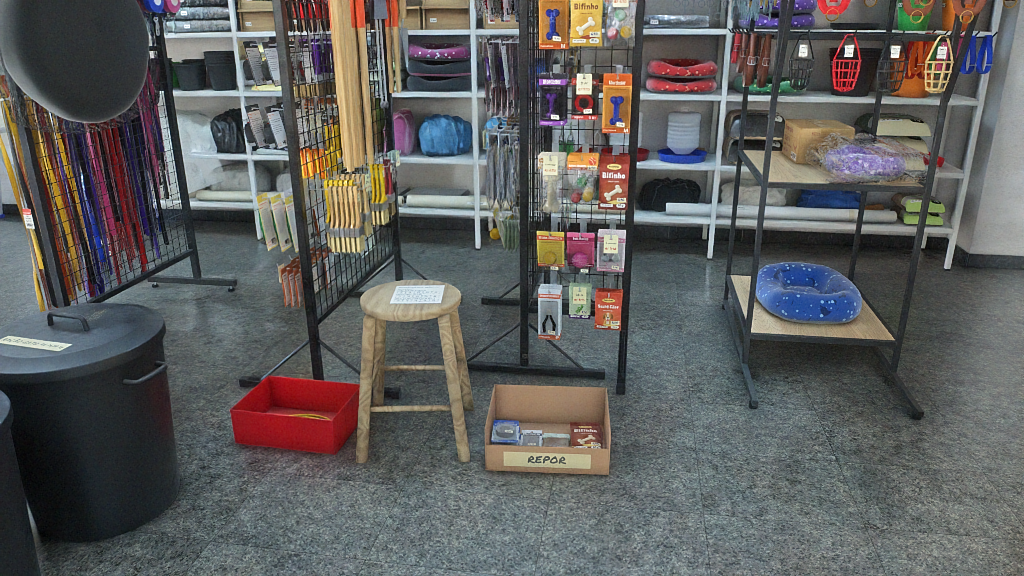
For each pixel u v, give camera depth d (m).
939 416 2.432
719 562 1.783
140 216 3.258
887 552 1.807
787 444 2.281
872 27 3.564
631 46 4.119
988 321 3.203
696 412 2.474
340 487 2.084
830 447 2.262
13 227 4.814
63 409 1.703
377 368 2.345
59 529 1.836
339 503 2.014
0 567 1.454
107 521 1.850
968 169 3.664
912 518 1.931
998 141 3.686
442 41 4.276
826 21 3.912
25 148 2.541
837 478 2.107
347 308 3.394
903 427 2.368
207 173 4.350
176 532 1.896
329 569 1.768
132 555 1.811
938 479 2.095
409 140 4.209
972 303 3.410
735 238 4.387
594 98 2.266
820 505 1.990
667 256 4.117
